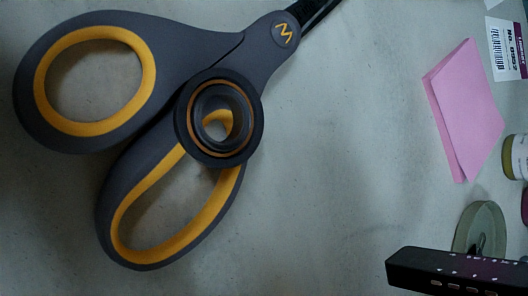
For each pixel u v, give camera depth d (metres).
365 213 0.222
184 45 0.148
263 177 0.184
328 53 0.208
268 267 0.185
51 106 0.128
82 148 0.129
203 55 0.153
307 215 0.198
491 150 0.313
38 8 0.131
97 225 0.134
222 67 0.157
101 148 0.133
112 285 0.145
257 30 0.166
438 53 0.269
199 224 0.153
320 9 0.190
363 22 0.225
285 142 0.191
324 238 0.204
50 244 0.133
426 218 0.256
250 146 0.153
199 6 0.167
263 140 0.184
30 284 0.128
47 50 0.122
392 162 0.236
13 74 0.127
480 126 0.288
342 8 0.215
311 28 0.191
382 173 0.230
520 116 0.354
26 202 0.129
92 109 0.142
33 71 0.120
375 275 0.227
